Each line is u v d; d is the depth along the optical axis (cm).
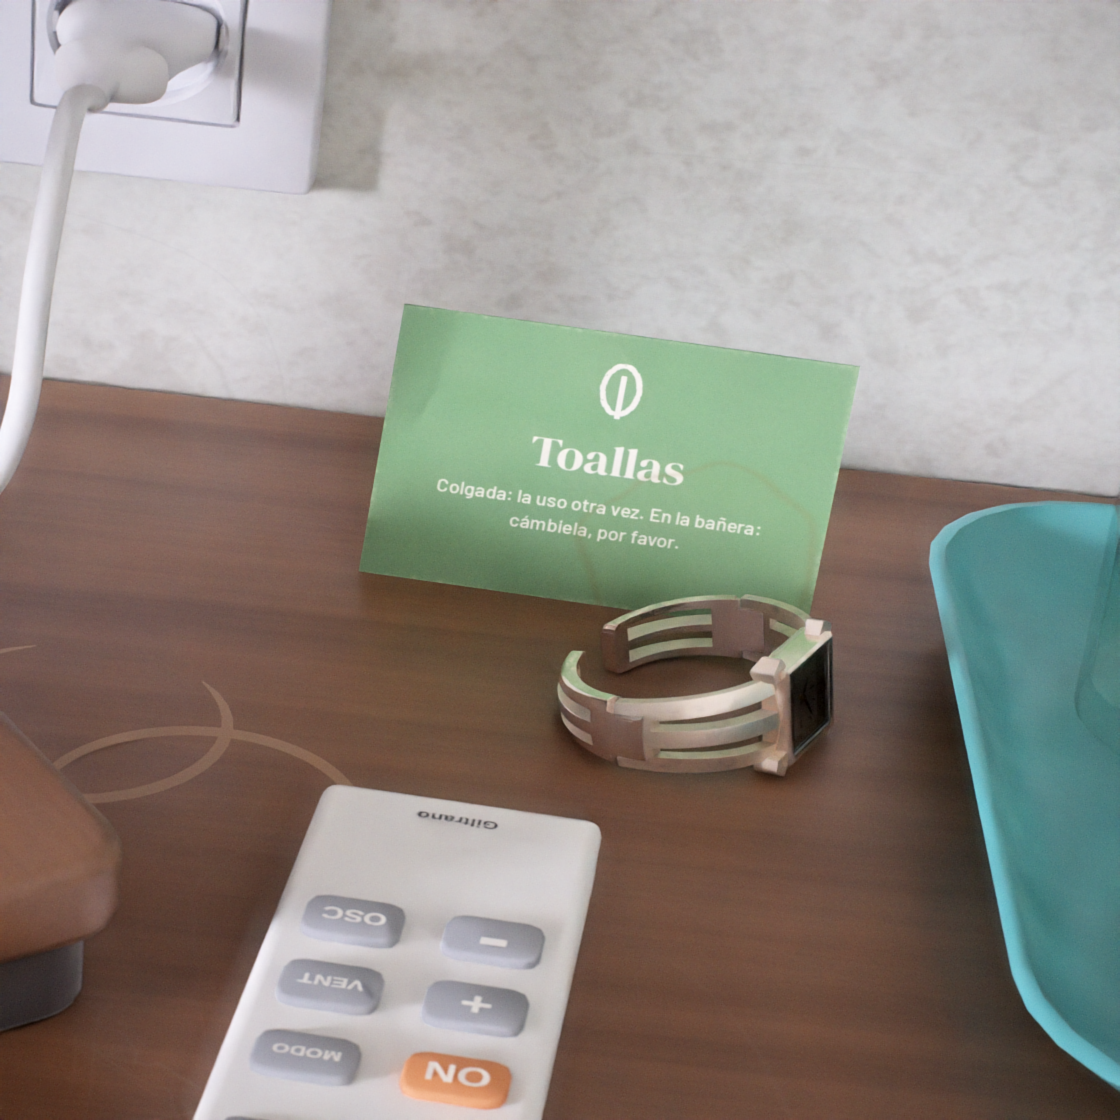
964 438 70.8
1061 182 66.6
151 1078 47.0
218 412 70.1
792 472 62.2
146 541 63.7
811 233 67.8
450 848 50.7
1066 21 64.3
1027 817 55.5
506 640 61.4
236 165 66.4
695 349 61.8
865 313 68.9
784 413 62.0
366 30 65.4
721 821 55.8
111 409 69.6
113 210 68.4
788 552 62.6
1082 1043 47.2
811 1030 50.0
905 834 56.1
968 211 67.2
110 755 55.6
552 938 48.6
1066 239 67.5
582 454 62.5
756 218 67.6
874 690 61.1
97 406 69.7
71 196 68.3
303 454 68.5
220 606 61.4
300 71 64.9
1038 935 51.1
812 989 51.1
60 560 62.5
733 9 64.6
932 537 68.0
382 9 65.0
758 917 53.0
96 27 62.3
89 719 56.7
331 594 62.4
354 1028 45.8
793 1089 48.5
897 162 66.6
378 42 65.5
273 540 64.4
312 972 46.7
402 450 62.8
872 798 57.1
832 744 58.9
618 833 55.0
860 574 65.9
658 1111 47.6
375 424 70.4
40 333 56.9
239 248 68.8
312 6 64.0
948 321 68.9
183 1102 46.5
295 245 68.7
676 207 67.6
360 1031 45.7
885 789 57.5
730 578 62.8
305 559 63.7
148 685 58.1
